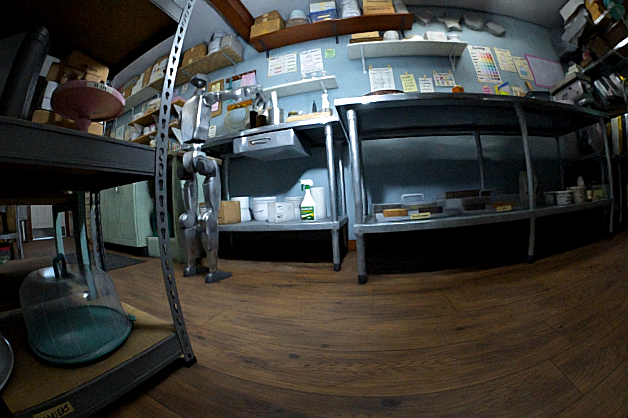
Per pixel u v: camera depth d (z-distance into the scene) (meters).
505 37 1.534
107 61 0.525
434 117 1.338
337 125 1.501
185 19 0.474
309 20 2.002
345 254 1.770
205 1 1.517
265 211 1.717
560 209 0.824
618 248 0.504
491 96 0.900
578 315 0.329
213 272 1.189
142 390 0.292
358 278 1.095
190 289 1.031
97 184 0.570
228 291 1.041
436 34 1.565
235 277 1.274
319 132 1.640
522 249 1.156
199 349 0.529
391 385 0.387
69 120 0.349
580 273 0.546
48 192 0.415
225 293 1.012
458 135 1.623
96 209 0.568
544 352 0.291
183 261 1.571
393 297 0.888
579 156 1.127
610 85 0.679
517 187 1.575
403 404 0.319
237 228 1.473
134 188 1.652
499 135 1.615
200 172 1.193
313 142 1.848
